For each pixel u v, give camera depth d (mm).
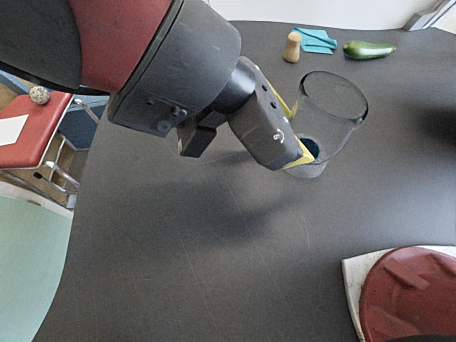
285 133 146
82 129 890
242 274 233
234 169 307
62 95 583
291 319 198
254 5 548
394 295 186
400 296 182
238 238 257
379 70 455
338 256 234
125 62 83
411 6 549
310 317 197
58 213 598
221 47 102
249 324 199
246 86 143
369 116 361
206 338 191
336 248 240
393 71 453
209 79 109
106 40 70
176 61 93
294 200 279
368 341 171
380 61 480
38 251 489
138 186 298
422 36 549
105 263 238
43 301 497
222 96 140
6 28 56
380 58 489
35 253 480
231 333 194
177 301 216
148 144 336
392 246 231
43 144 488
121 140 344
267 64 445
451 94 394
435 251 208
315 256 238
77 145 1005
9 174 555
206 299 218
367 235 244
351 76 432
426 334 144
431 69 451
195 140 184
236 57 111
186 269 238
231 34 107
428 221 246
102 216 273
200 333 194
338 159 310
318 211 269
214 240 256
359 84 417
